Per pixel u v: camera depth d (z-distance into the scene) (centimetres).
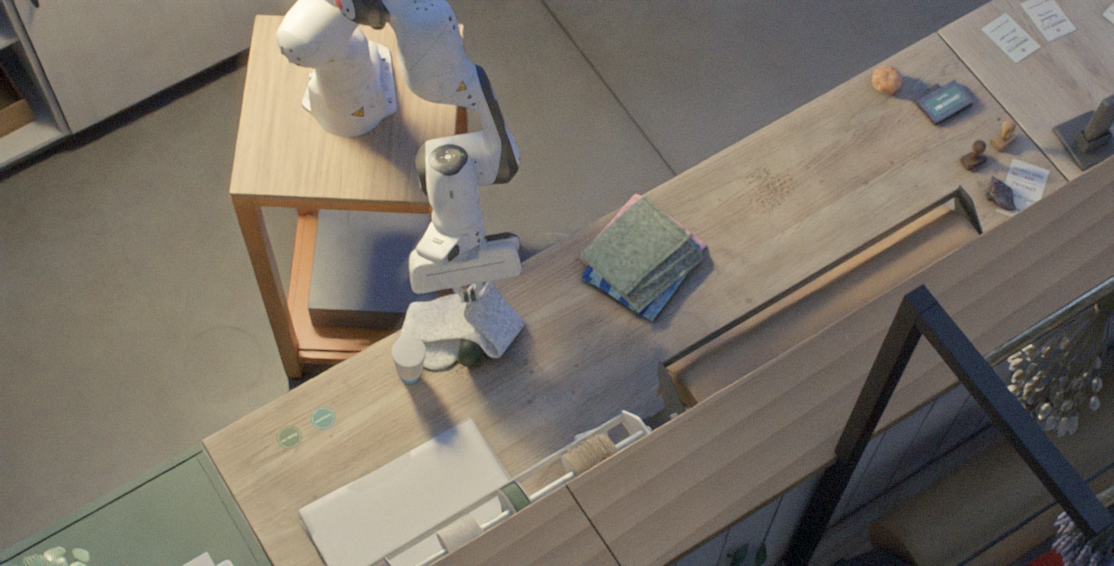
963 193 304.8
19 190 439.5
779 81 458.3
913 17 468.4
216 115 450.7
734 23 466.6
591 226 335.3
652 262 326.6
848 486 289.3
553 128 450.5
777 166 342.1
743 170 341.6
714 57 461.4
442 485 309.4
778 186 340.1
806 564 302.6
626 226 330.0
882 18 468.1
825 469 263.3
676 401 290.4
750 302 328.4
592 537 249.6
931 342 208.9
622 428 316.2
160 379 416.4
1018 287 269.2
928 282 269.3
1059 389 247.2
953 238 302.3
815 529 281.4
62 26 399.8
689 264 329.2
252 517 307.4
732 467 254.8
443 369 321.0
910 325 211.7
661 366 288.1
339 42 310.9
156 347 420.2
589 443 272.1
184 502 308.5
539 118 451.8
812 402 259.8
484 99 294.8
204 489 309.6
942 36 357.1
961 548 278.0
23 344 420.0
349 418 316.3
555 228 437.0
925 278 269.6
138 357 418.9
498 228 436.7
